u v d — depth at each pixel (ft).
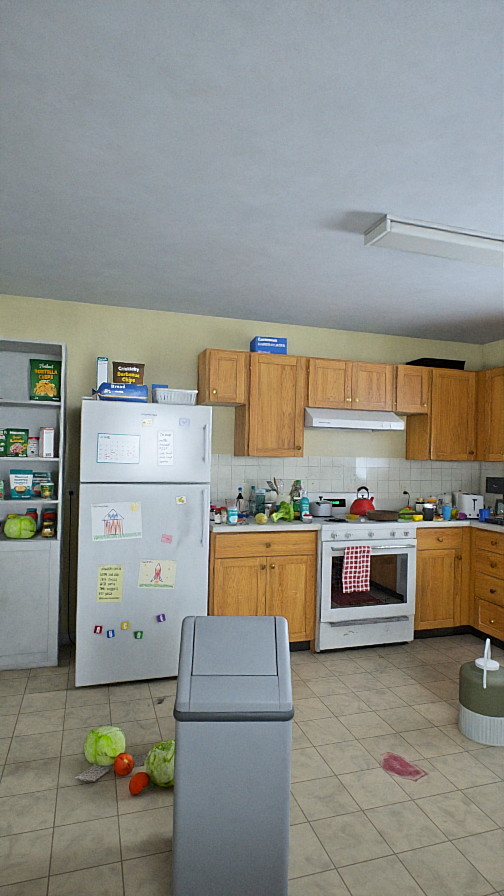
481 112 5.137
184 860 4.972
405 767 7.583
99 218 7.683
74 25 4.198
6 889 5.329
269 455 12.393
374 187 6.616
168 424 10.115
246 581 11.293
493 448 13.643
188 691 5.045
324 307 12.028
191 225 7.847
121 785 7.028
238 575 11.237
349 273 9.751
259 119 5.324
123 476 9.859
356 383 13.092
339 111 5.172
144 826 6.269
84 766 7.430
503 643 12.341
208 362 11.995
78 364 12.078
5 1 3.988
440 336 14.626
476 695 8.304
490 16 4.021
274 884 5.015
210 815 4.986
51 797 6.753
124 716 8.855
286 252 8.809
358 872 5.651
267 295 11.220
